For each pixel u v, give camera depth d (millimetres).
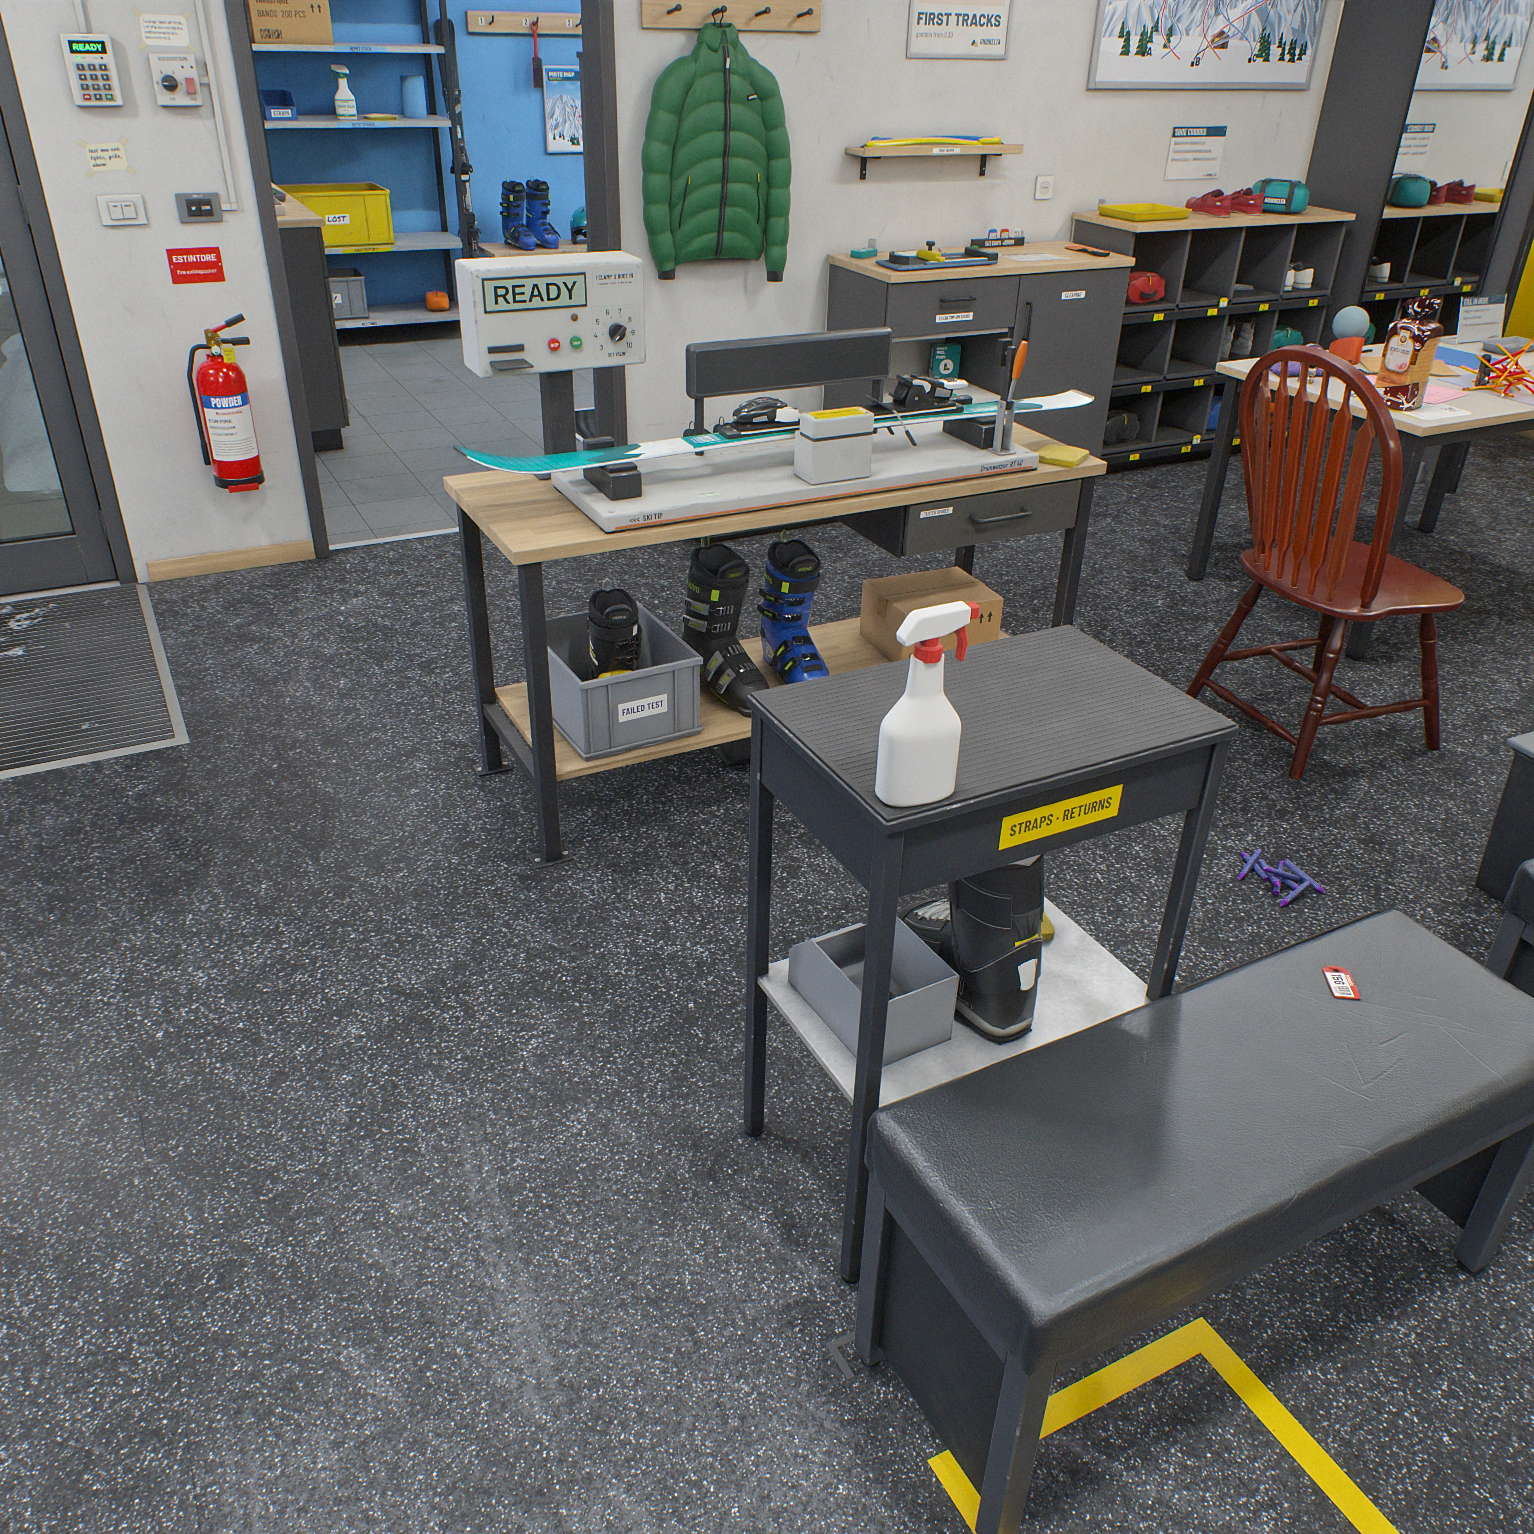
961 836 1647
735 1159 2209
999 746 1716
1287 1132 1626
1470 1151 1780
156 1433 1762
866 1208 1737
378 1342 1891
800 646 3207
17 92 3529
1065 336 4993
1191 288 5564
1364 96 5418
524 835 3043
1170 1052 1744
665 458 2951
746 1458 1756
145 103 3666
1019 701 1830
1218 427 4282
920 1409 1825
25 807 3085
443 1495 1701
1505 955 2256
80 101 3574
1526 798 2799
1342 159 5572
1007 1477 1549
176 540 4252
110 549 4253
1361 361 4250
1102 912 2847
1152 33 5057
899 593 3388
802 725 1751
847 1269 1984
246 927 2716
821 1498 1712
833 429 2770
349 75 6884
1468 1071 1732
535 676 2700
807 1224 2096
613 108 4251
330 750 3357
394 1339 1896
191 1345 1878
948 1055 1926
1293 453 3178
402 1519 1673
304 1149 2201
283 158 6920
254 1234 2048
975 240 5033
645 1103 2315
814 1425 1799
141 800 3126
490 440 5731
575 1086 2347
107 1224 2057
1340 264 5693
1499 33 4861
